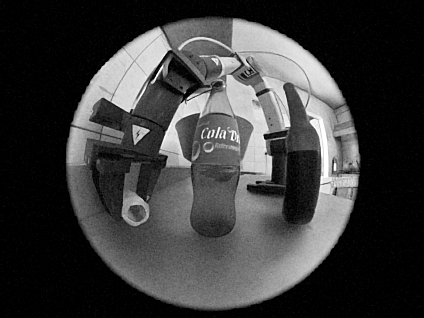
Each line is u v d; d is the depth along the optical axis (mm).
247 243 80
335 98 686
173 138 419
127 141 81
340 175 911
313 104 1149
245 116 1252
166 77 74
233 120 101
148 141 94
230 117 99
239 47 726
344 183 436
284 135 240
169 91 90
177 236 90
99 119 58
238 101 1260
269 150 298
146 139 91
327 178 548
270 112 251
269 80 1227
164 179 319
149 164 138
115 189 68
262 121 1229
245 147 220
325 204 108
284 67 852
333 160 1024
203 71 100
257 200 215
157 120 93
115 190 68
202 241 86
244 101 1255
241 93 1259
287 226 94
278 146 268
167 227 104
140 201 97
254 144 1237
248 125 198
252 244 77
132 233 71
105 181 53
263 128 1230
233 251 70
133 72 116
